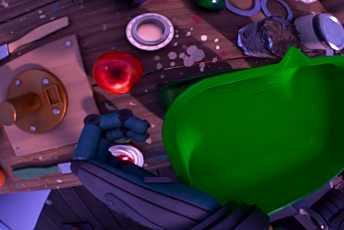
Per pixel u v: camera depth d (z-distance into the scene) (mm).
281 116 185
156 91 334
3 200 508
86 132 134
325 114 183
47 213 1253
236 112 174
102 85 264
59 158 337
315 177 167
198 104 164
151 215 88
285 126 190
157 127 355
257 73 104
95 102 304
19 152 298
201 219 82
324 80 167
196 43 319
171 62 323
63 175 349
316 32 272
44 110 274
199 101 163
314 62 109
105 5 267
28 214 610
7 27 230
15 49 245
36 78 255
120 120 146
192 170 173
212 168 188
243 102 172
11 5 218
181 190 94
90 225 1334
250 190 180
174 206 85
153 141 362
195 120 168
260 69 104
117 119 145
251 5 310
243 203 90
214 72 322
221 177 192
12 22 230
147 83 327
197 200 87
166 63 322
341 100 155
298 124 193
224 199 178
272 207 152
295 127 194
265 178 189
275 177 187
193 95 101
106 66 252
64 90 277
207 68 337
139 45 279
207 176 189
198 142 175
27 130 276
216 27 315
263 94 173
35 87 259
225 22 315
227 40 327
